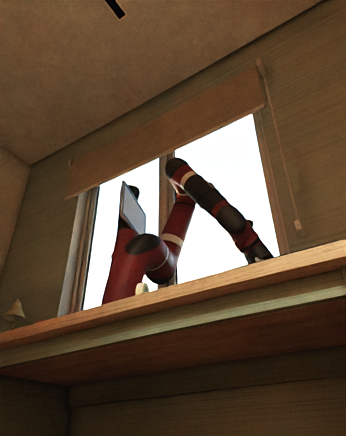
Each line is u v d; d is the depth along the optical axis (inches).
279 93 73.68
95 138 106.41
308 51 74.75
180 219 61.00
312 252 26.06
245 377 48.46
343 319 35.96
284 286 27.94
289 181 60.88
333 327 38.11
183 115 83.47
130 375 57.62
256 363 48.52
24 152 113.41
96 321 35.40
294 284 27.60
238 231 49.81
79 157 106.31
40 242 96.18
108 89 94.69
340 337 41.28
